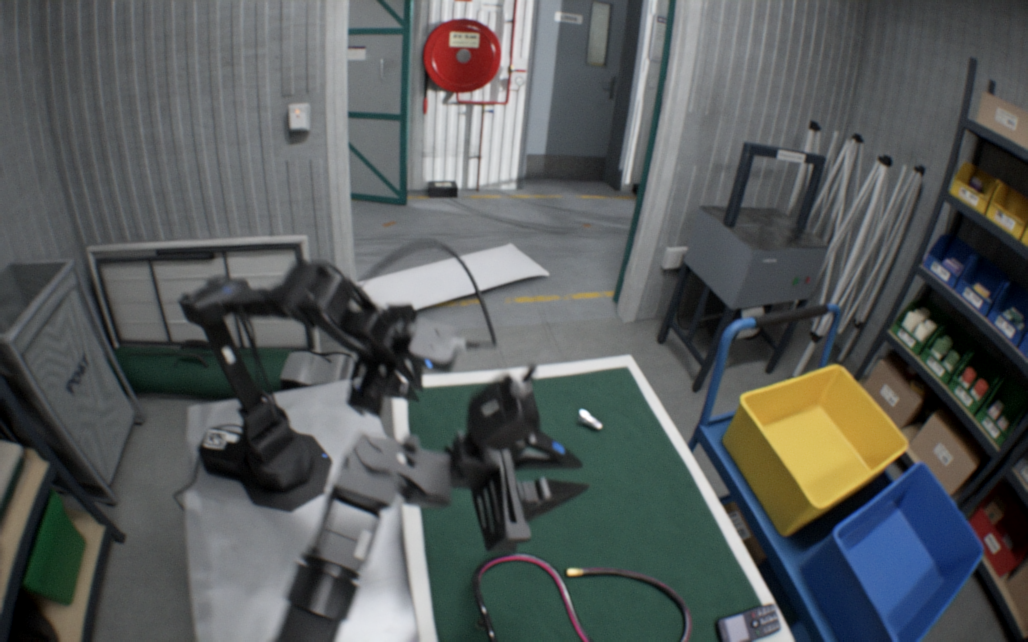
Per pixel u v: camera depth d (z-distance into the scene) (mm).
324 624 232
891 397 1553
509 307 2535
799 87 1928
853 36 1801
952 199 1177
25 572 625
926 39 1374
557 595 570
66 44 1166
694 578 576
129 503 1156
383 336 489
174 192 1632
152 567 973
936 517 502
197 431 865
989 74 1014
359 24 2979
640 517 700
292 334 2011
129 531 1057
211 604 525
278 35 1437
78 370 1087
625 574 590
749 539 1047
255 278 1874
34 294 1094
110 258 1648
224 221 1751
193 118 1502
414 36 3305
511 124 3833
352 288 476
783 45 1792
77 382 1062
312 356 1543
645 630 501
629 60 3818
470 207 3706
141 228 1660
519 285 2739
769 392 866
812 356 2215
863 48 1854
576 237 3366
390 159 3465
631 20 3675
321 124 1650
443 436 859
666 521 688
